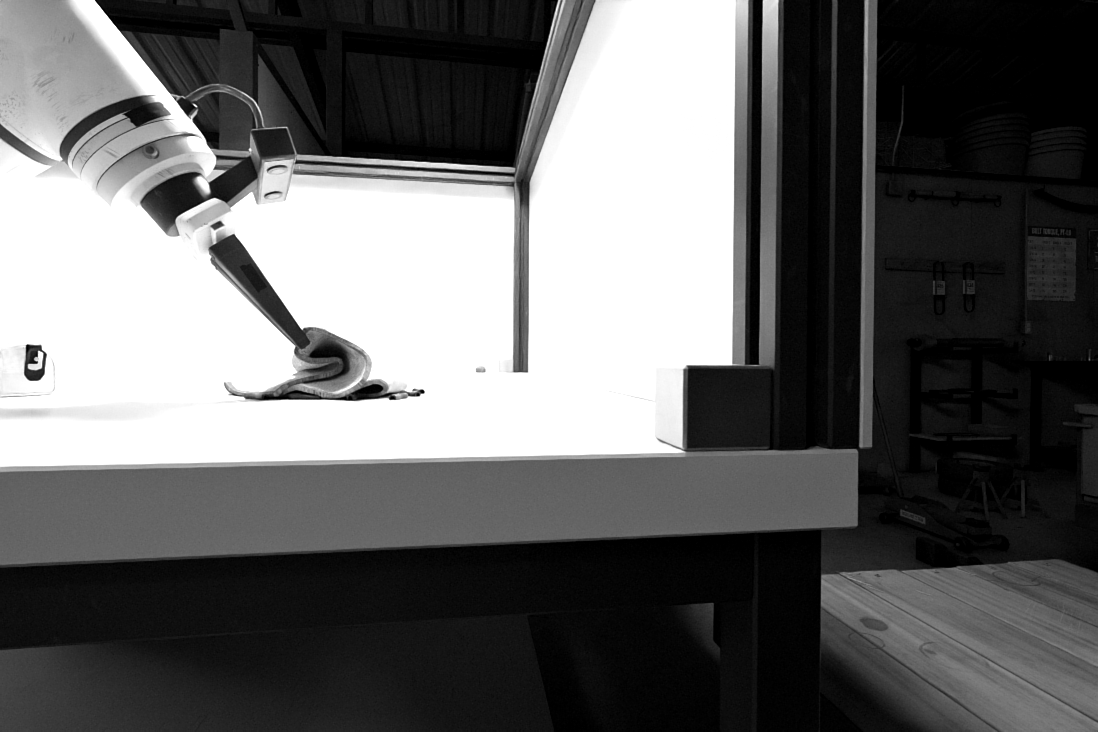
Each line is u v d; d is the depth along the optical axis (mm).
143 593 199
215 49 4395
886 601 1063
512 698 1049
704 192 388
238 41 2003
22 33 396
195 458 202
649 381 502
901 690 769
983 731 685
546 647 1663
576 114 845
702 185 392
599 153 697
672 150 449
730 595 235
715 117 372
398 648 1227
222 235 453
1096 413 1849
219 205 435
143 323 1367
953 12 4277
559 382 881
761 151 239
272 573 206
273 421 319
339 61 3532
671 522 220
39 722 971
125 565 198
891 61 4756
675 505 220
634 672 1533
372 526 202
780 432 227
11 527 184
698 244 398
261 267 1409
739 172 258
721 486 223
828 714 788
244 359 1404
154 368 1372
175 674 1121
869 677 800
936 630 942
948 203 4380
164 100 449
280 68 4610
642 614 1883
